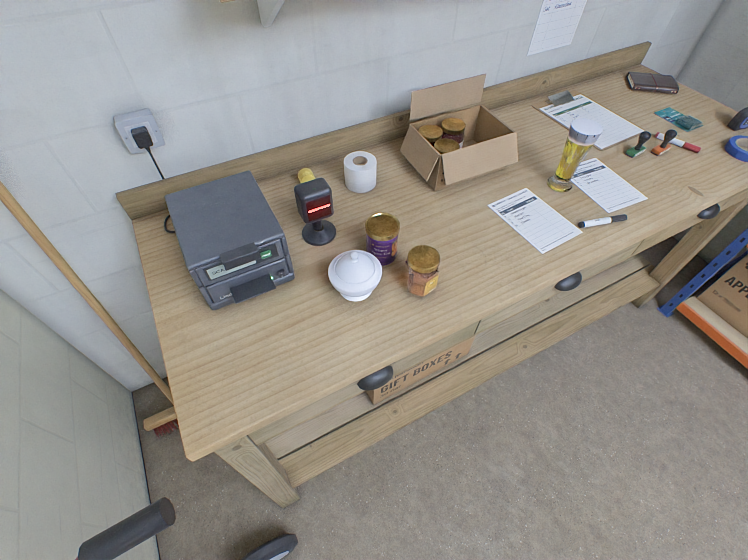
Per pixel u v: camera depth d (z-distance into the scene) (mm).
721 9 1724
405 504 1449
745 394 1710
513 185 1156
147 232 1033
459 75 1322
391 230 899
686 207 1103
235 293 840
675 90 1465
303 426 1421
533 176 1182
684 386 1730
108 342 1433
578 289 1798
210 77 967
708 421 1639
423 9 1099
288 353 824
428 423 1627
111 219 1106
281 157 1139
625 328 1906
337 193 1131
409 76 1233
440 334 859
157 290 920
